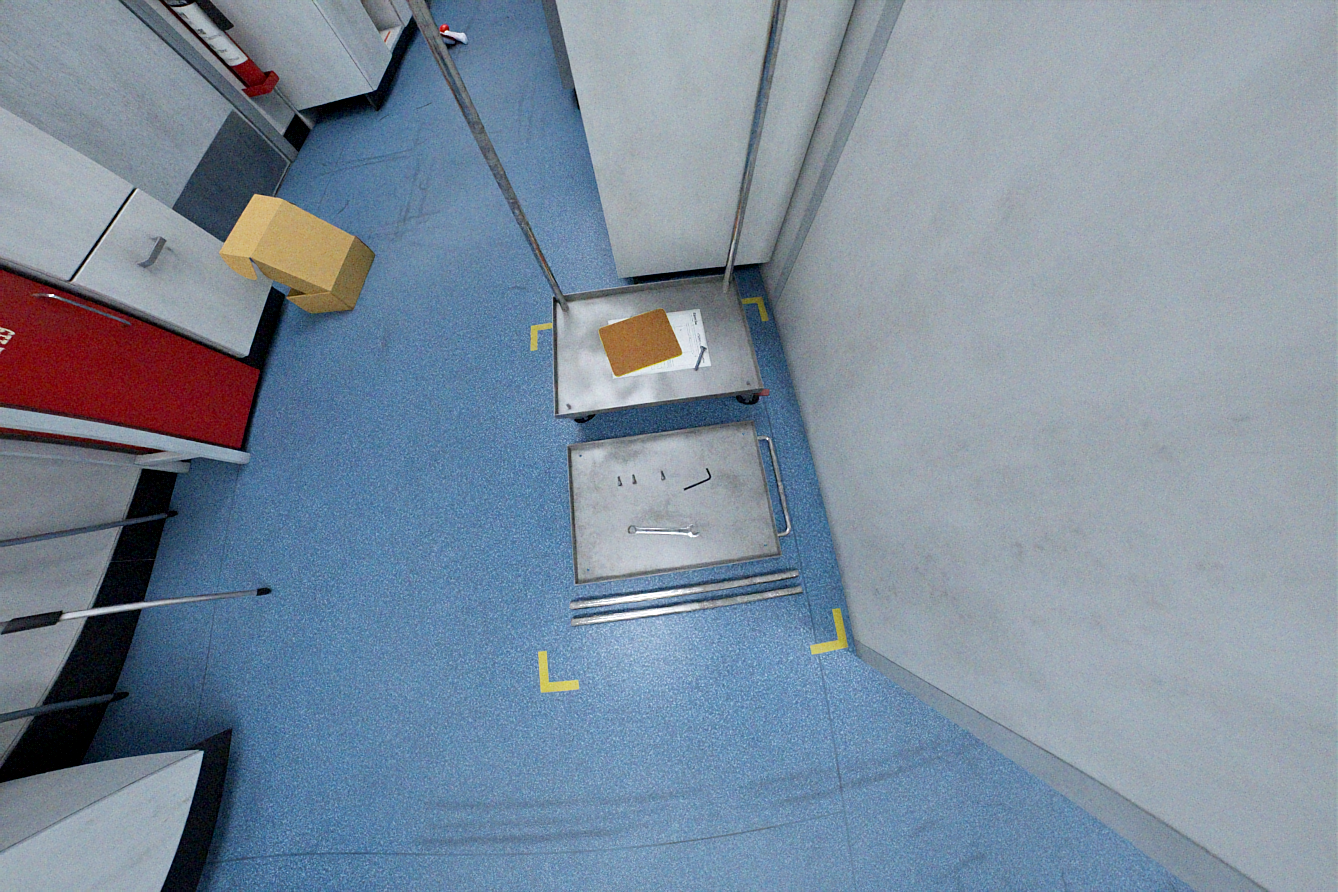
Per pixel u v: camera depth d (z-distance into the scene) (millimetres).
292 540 870
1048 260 277
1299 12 152
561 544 862
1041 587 322
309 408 996
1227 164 167
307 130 1488
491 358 1030
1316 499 155
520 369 1015
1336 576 154
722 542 853
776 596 794
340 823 658
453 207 1245
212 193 1089
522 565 848
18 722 649
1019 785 654
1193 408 192
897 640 604
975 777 668
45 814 510
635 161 663
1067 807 632
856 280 601
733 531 861
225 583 832
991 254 336
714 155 670
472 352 1038
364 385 1014
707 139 636
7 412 541
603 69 498
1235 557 179
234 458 901
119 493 805
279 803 668
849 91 502
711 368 866
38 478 695
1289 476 160
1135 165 201
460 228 1207
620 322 901
